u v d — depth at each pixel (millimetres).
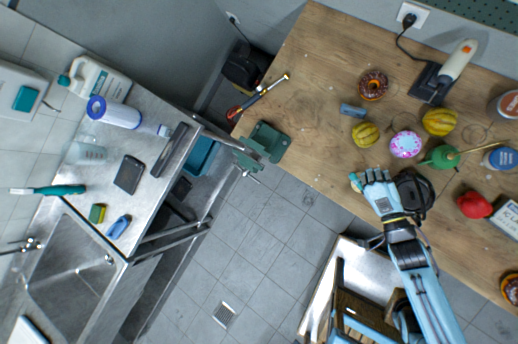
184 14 1414
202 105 2032
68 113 1174
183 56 1578
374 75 862
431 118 779
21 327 1364
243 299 1947
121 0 1103
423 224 839
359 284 1538
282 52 1009
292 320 1826
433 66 806
